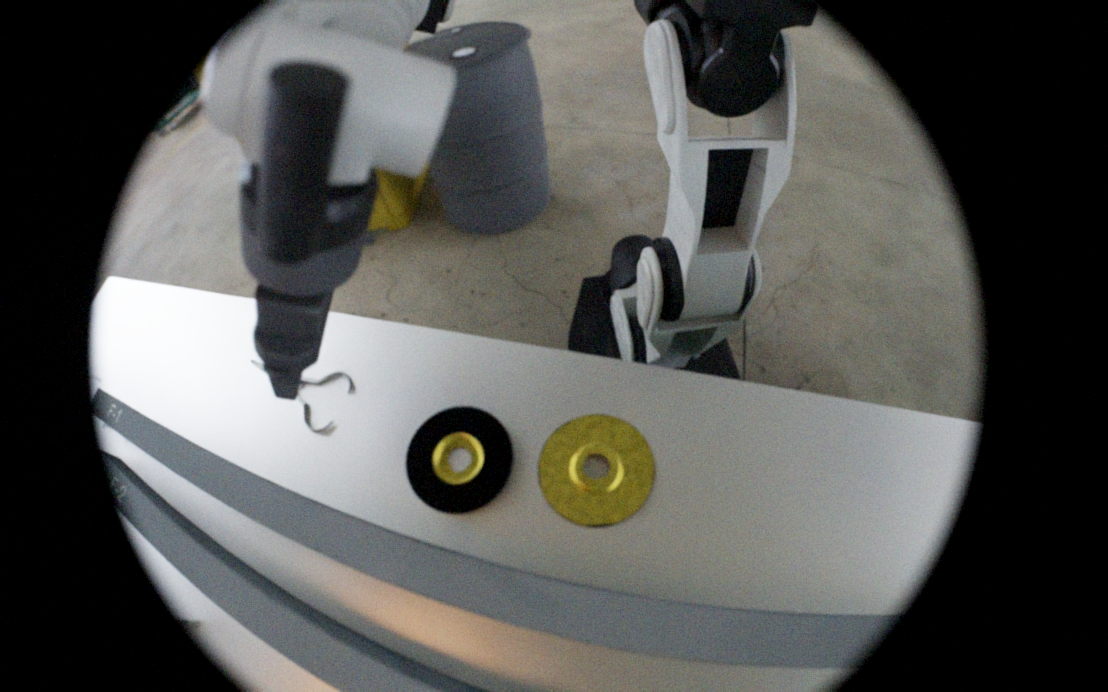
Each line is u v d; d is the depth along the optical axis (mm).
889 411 324
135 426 374
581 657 266
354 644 256
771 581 273
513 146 1295
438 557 280
